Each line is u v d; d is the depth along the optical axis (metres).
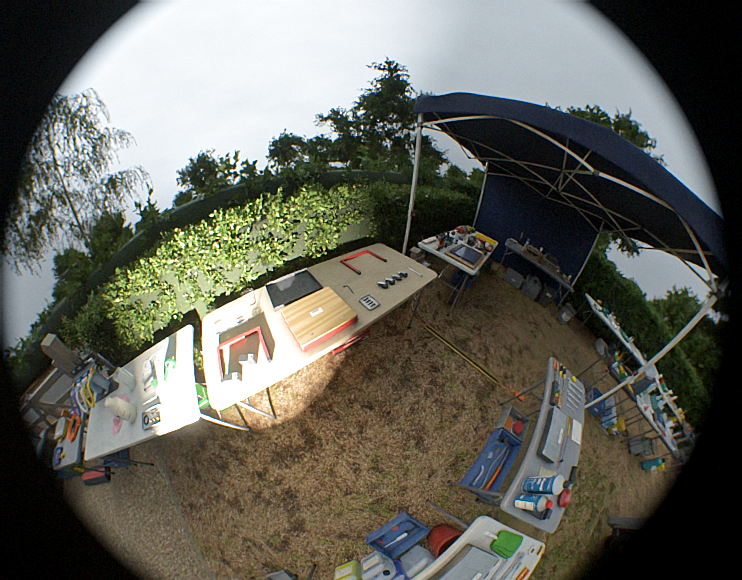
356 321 0.916
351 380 1.344
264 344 0.747
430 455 0.797
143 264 0.438
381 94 6.671
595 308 0.978
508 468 0.442
